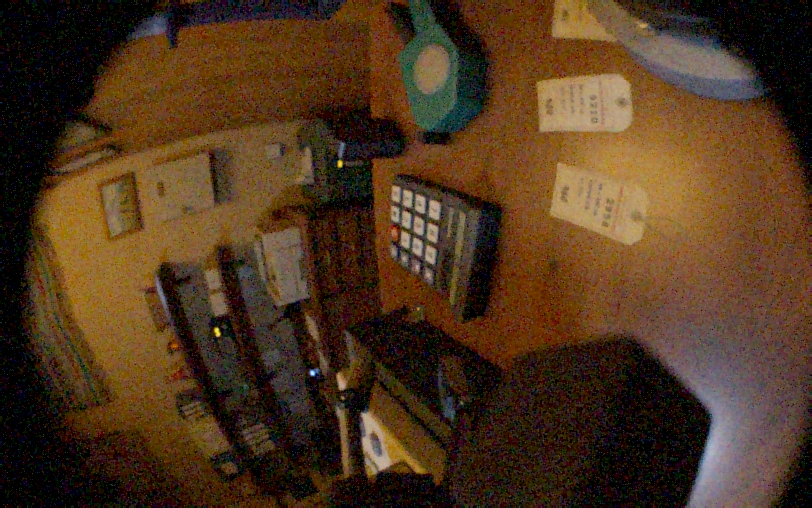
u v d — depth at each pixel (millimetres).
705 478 180
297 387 2334
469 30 251
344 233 1594
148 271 1351
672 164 163
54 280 886
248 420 1965
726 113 112
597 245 240
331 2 202
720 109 114
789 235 101
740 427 152
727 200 136
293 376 2278
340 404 138
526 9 192
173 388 1652
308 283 1636
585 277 259
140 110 521
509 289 340
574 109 209
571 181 239
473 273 336
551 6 173
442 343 441
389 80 386
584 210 239
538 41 202
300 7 204
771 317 124
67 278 956
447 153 349
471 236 314
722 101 110
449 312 442
